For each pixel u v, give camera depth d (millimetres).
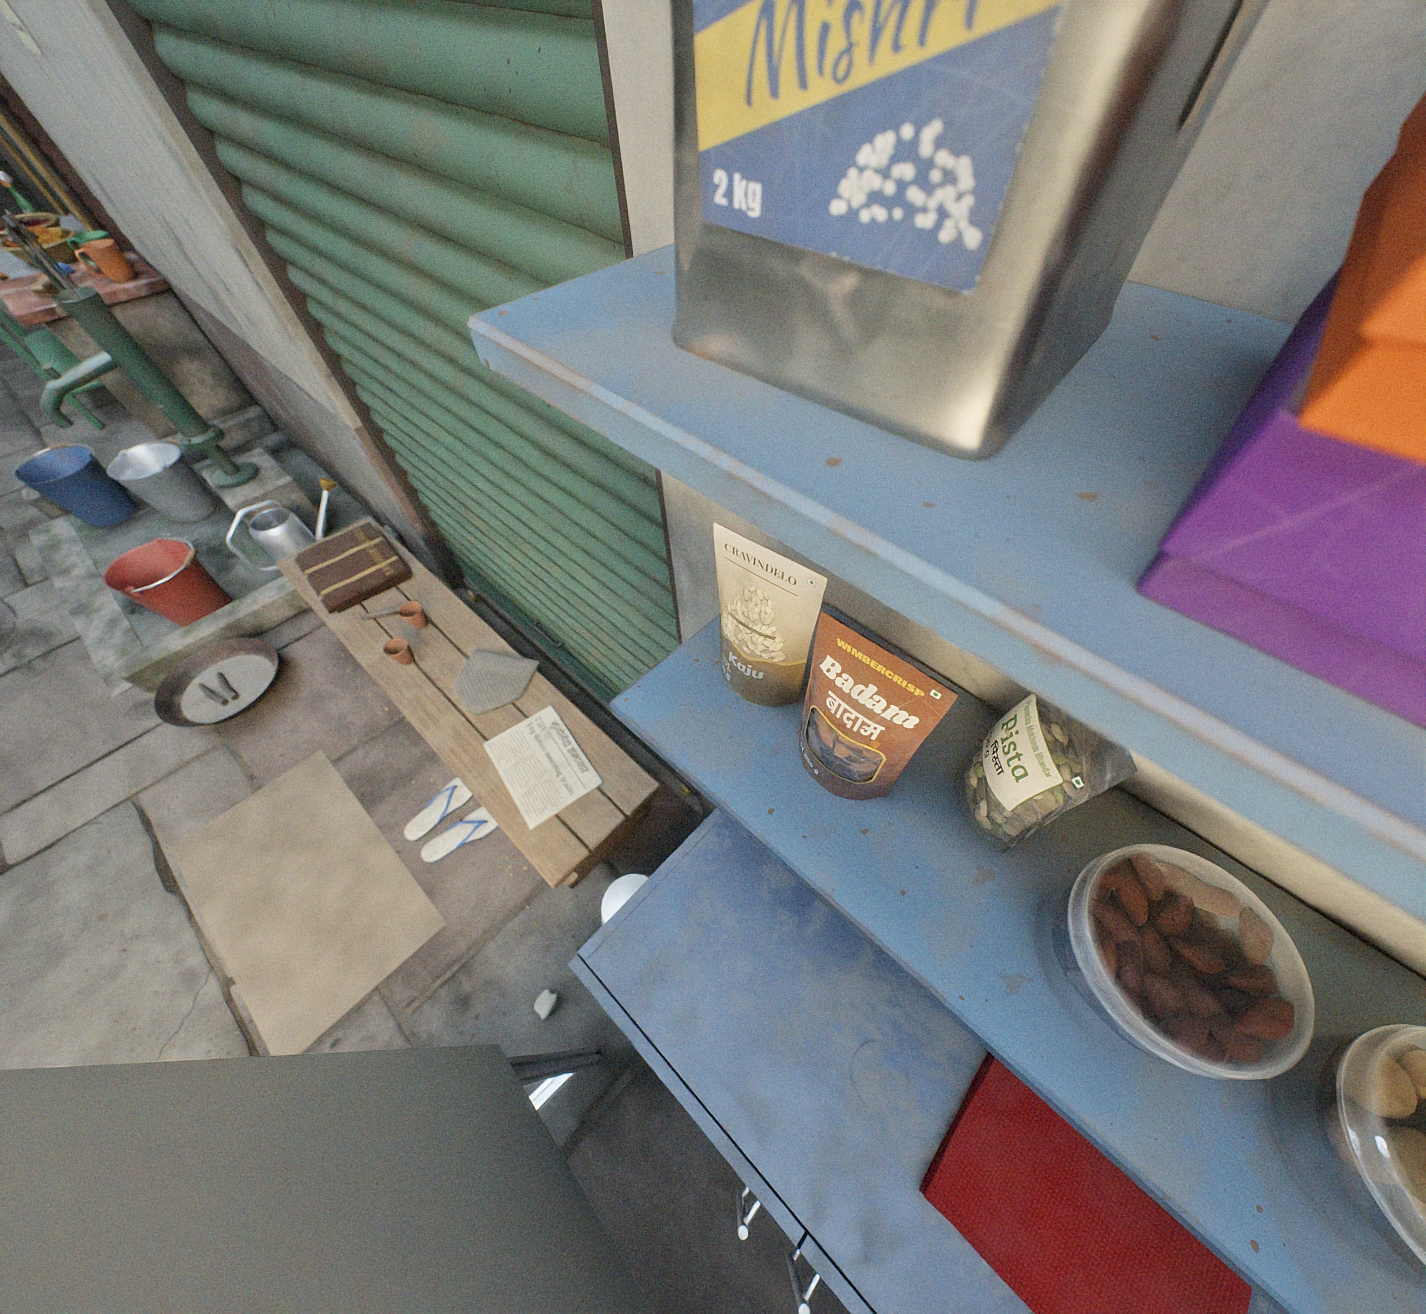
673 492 656
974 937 391
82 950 1510
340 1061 464
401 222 839
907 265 149
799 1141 635
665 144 383
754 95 145
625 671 1482
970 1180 596
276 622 2175
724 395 196
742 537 390
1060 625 133
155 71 1057
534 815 1278
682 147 168
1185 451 177
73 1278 225
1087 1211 582
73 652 2115
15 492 2687
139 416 2639
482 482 1335
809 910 782
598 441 813
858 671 358
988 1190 591
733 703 506
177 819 1730
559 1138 1285
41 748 1873
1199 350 218
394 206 797
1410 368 82
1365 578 105
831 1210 602
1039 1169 601
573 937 1537
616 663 1493
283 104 834
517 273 717
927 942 389
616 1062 1371
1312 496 103
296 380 1823
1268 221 223
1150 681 124
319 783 1797
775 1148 631
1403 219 96
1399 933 374
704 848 833
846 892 409
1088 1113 334
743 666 466
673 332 215
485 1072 691
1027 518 157
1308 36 191
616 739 1906
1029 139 119
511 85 513
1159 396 197
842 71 130
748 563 405
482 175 621
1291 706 120
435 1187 459
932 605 150
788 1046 688
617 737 1909
